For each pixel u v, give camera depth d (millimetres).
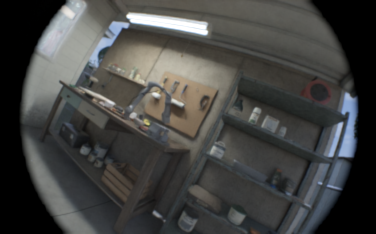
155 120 1933
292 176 1349
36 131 1859
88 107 1508
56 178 1312
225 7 1407
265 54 1742
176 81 1919
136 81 1952
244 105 1644
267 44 1598
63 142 1704
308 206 942
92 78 2013
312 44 1253
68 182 1374
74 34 1967
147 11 2069
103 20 2255
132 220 1373
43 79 1841
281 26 1279
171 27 1630
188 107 1809
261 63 1692
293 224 1239
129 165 1678
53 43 1975
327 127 1341
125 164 1658
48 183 1172
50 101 2051
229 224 1076
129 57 2342
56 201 1048
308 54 1393
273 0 1118
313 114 1237
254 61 1722
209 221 1475
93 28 2175
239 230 1045
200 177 1608
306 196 1266
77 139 1784
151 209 1627
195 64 1947
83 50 2201
